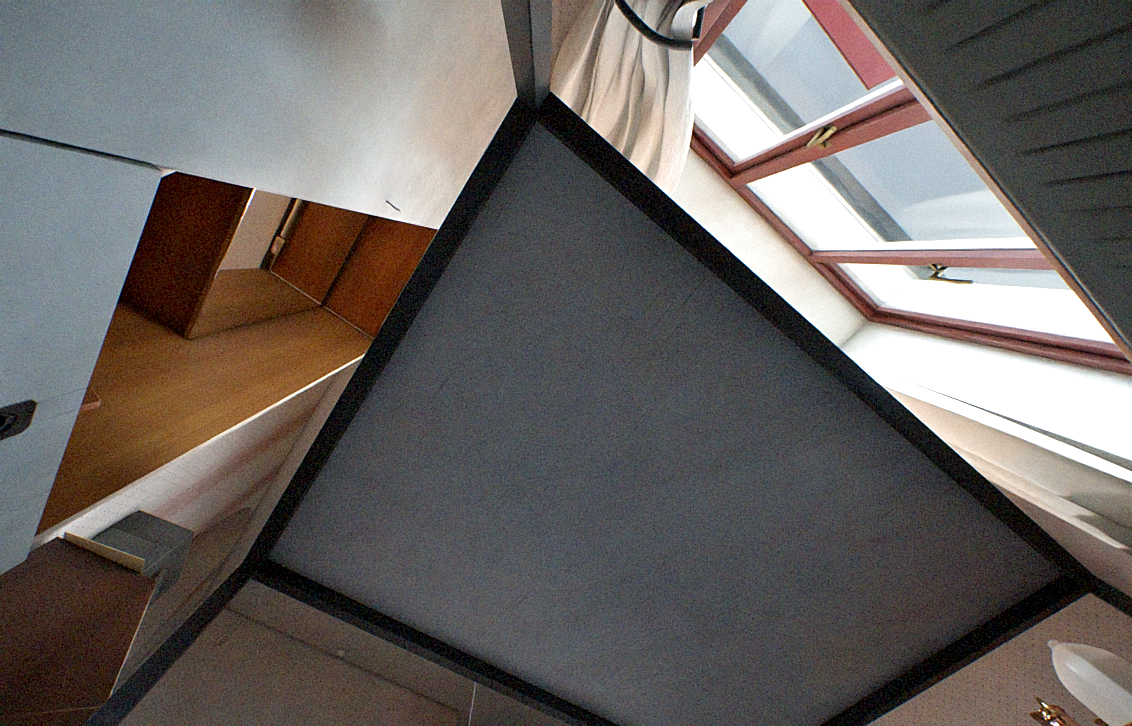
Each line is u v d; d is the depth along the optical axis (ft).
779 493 2.937
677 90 2.040
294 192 1.834
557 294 2.400
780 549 3.135
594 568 3.207
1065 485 2.758
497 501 2.963
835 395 2.646
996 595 3.319
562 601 3.342
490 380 2.605
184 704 9.226
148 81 1.039
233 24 1.135
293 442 9.075
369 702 11.569
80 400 1.504
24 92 0.850
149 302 3.342
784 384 2.617
